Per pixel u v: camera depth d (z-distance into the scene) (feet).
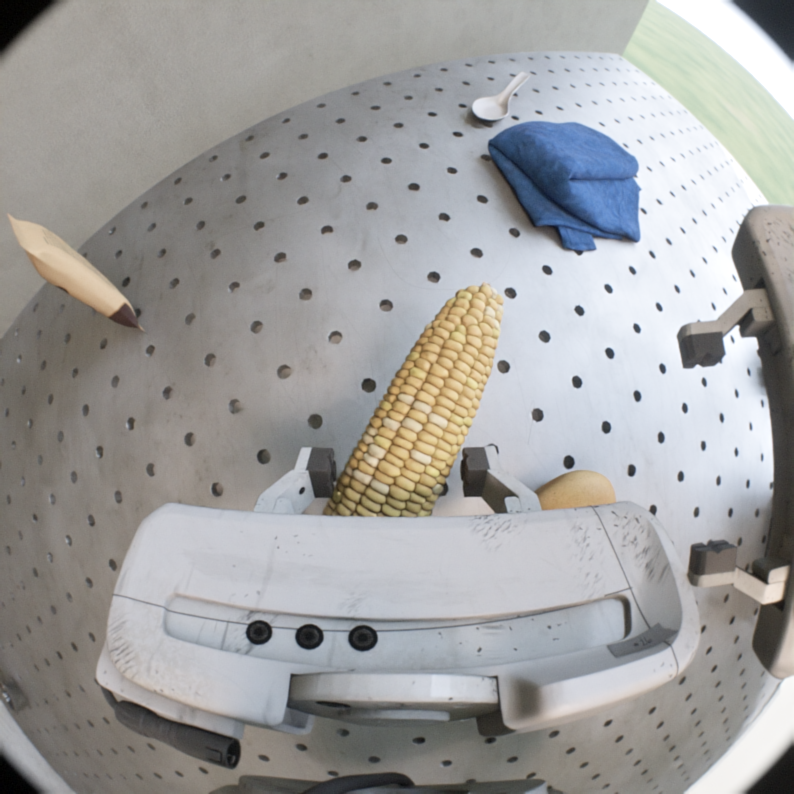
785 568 0.212
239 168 1.099
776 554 0.260
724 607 0.841
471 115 1.174
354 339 0.985
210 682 0.224
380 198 1.073
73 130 0.865
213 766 0.712
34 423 0.914
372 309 1.001
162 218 1.059
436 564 0.338
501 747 0.768
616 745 0.743
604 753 0.737
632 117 1.265
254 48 1.117
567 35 1.690
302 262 1.025
